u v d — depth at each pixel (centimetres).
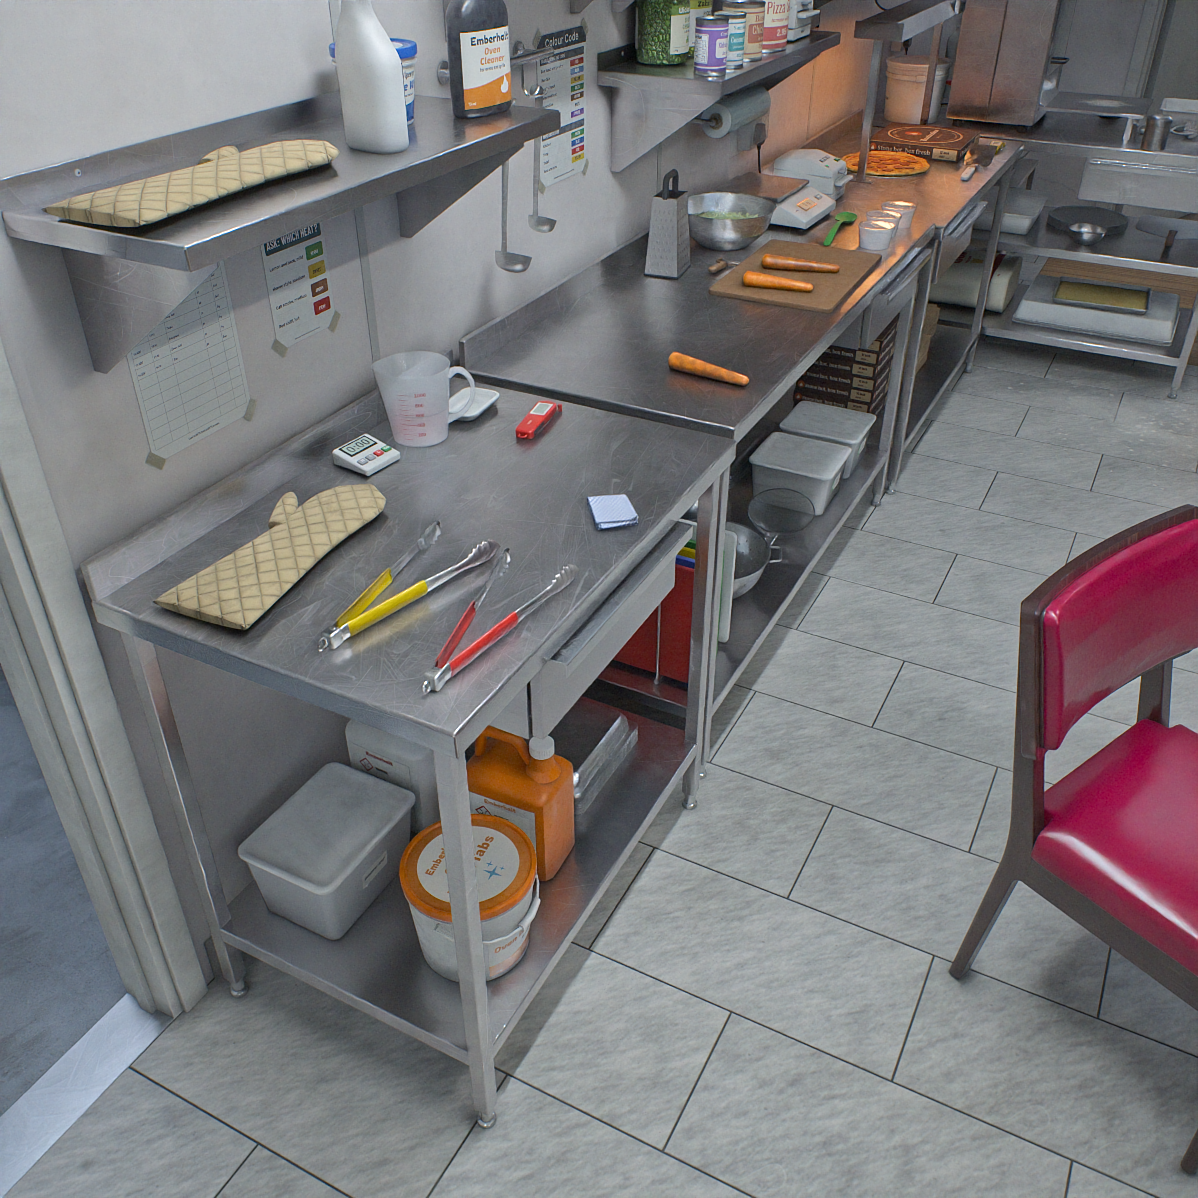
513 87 222.2
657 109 254.3
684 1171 180.8
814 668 290.3
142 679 165.0
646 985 210.2
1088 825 179.6
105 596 158.1
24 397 143.4
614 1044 199.9
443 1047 179.0
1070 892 180.4
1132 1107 189.8
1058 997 207.8
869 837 241.2
